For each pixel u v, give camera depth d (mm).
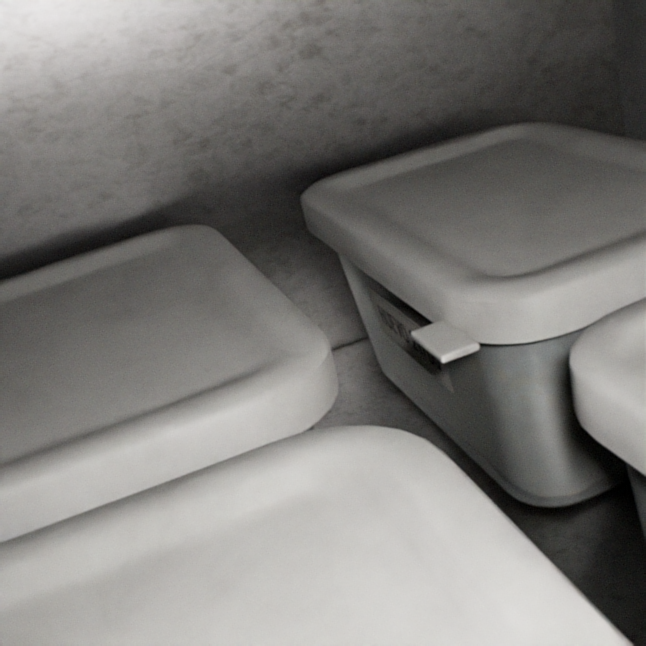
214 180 443
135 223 436
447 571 163
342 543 181
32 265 425
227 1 414
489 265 300
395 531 181
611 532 312
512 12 468
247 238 460
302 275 479
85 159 417
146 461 234
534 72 486
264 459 210
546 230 319
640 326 229
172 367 280
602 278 268
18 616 180
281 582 174
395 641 152
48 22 389
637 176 352
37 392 285
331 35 438
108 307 346
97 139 416
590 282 266
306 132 451
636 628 268
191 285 348
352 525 186
